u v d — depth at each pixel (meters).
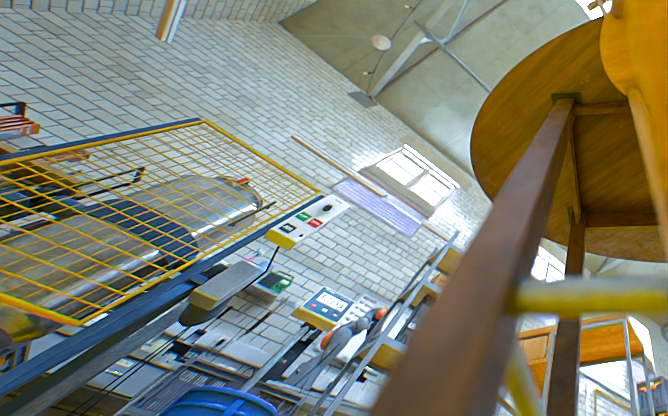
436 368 0.148
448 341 0.162
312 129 3.761
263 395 1.131
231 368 1.966
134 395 1.542
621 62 0.564
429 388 0.140
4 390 0.626
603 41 0.551
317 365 1.941
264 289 2.389
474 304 0.184
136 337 1.030
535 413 0.301
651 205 1.026
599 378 4.933
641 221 0.986
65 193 0.920
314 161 3.525
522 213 0.280
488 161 0.955
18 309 0.708
